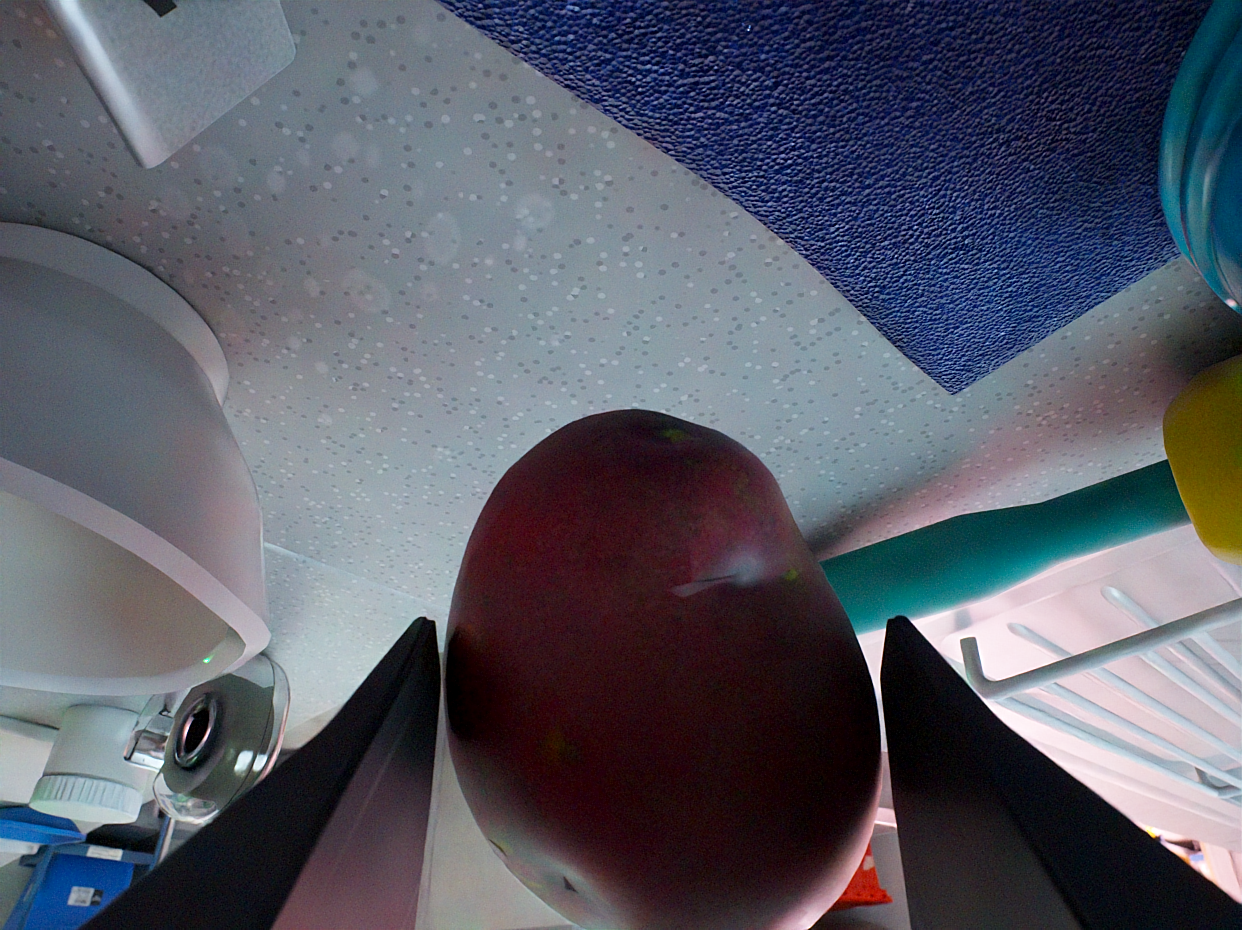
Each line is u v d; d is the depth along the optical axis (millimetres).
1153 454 245
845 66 143
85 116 148
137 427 144
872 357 209
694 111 151
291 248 177
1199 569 319
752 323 199
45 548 210
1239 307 141
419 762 111
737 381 216
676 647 100
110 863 3000
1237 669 320
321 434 232
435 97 149
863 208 169
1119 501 215
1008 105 149
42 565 209
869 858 2788
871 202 168
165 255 177
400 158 159
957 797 96
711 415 227
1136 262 180
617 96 148
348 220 171
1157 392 220
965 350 204
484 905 1967
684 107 150
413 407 223
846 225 173
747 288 189
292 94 147
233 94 130
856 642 120
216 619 185
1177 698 455
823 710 105
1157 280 186
